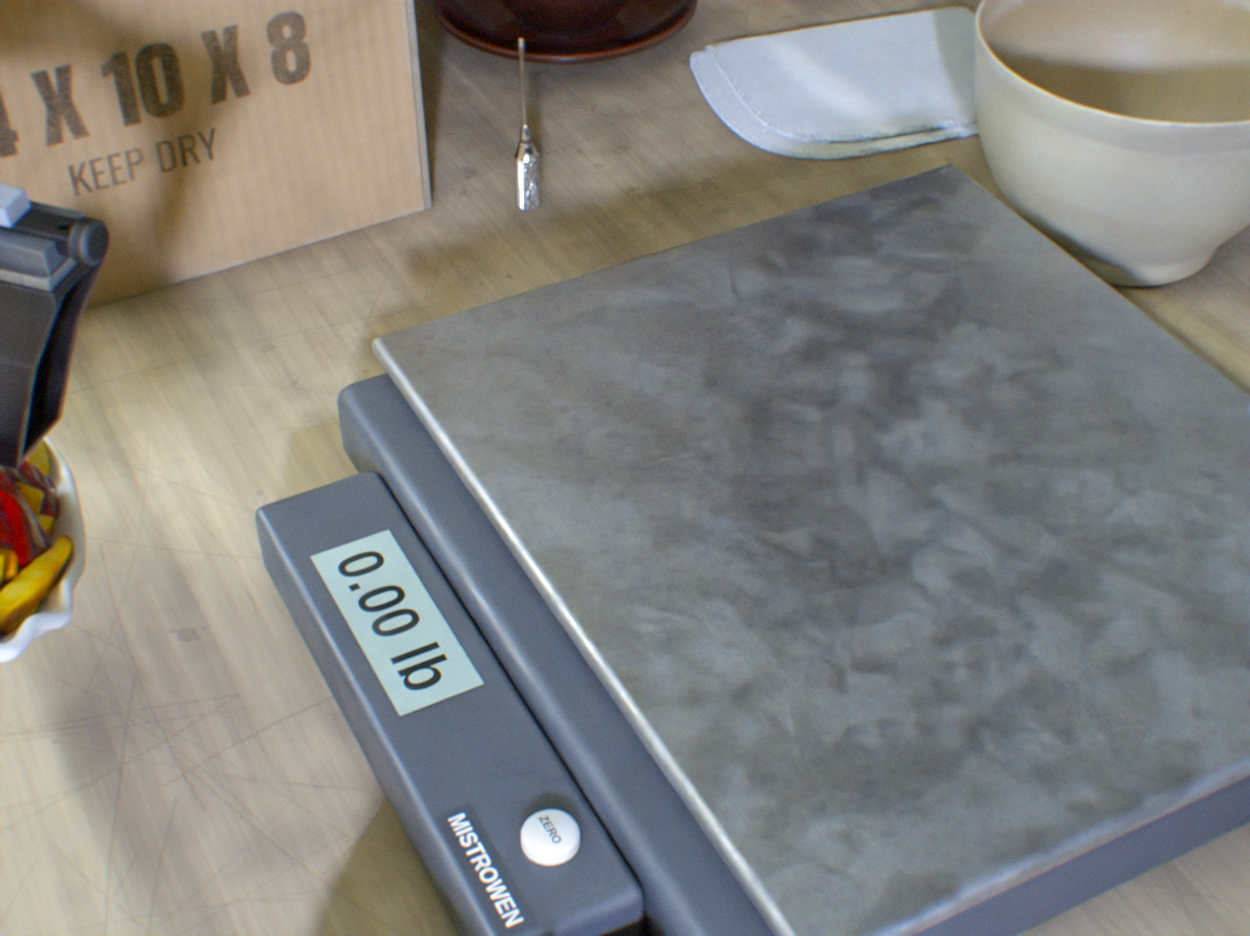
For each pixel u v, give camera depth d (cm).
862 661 57.4
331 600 62.2
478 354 70.0
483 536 63.9
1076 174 77.0
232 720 63.2
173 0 75.8
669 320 71.7
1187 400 67.5
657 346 70.4
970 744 54.7
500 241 86.5
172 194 81.1
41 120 75.9
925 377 68.7
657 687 56.6
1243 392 67.9
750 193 89.7
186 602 67.8
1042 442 65.7
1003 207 77.9
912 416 66.9
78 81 75.7
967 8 104.9
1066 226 80.0
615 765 55.8
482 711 58.2
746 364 69.4
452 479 66.3
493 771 56.3
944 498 63.4
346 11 80.2
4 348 51.6
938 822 52.5
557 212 88.4
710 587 60.0
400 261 85.2
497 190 90.0
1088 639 58.1
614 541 61.8
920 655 57.6
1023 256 75.0
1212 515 62.6
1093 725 55.3
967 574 60.4
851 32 101.5
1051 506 63.0
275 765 61.7
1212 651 57.7
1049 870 53.3
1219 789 55.6
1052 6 86.2
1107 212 77.8
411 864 58.5
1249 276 83.7
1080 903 57.2
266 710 63.6
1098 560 60.9
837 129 93.4
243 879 58.1
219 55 78.3
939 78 97.3
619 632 58.4
